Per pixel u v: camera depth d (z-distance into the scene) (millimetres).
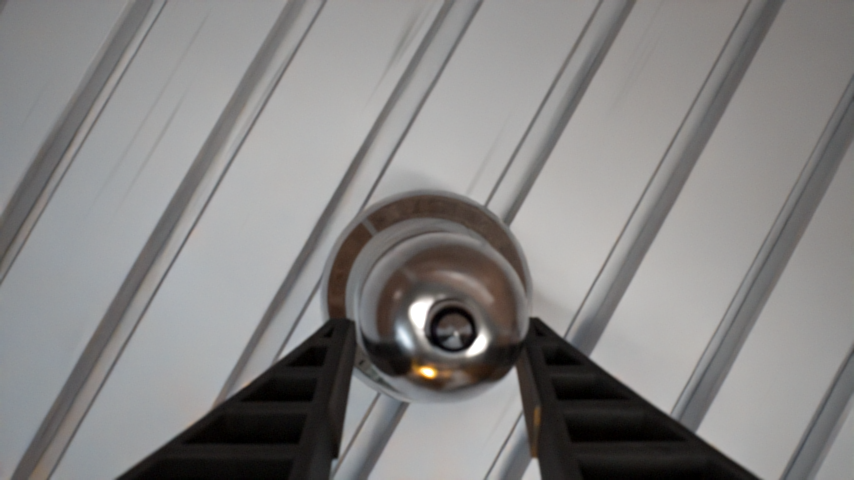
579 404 99
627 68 213
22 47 203
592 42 225
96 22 205
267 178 207
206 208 206
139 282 214
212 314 205
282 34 215
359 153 209
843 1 217
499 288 98
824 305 215
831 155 222
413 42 209
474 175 210
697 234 213
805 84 216
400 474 208
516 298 100
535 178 211
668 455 87
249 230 206
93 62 205
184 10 206
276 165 207
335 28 208
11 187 203
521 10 211
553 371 108
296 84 207
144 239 204
